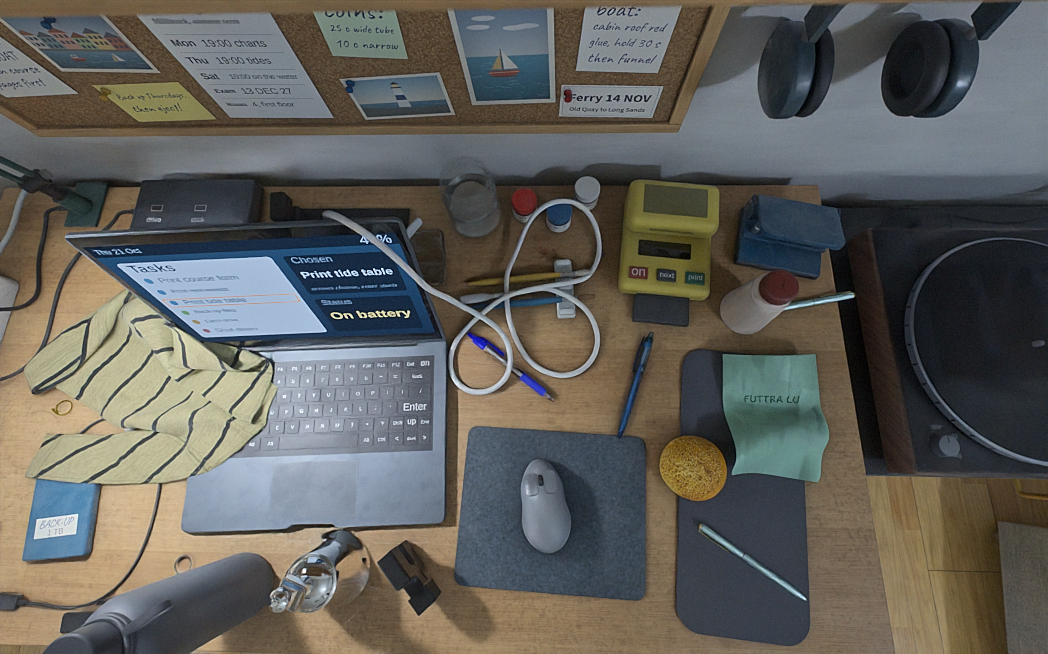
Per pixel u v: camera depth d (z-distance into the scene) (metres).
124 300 0.616
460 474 0.578
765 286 0.518
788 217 0.586
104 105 0.552
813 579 0.535
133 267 0.471
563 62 0.479
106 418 0.597
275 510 0.561
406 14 0.429
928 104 0.413
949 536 1.205
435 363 0.603
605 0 0.157
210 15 0.432
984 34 0.376
